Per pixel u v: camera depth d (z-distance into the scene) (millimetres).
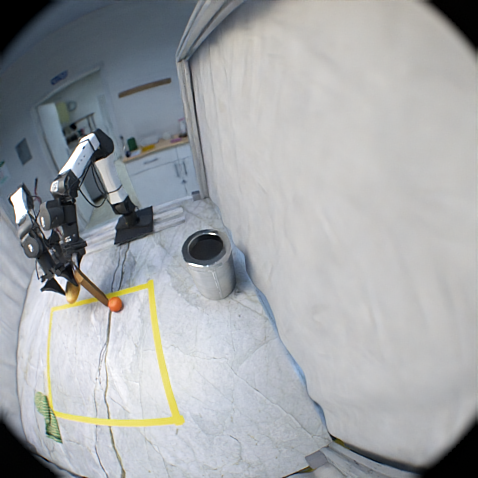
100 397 294
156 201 2133
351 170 119
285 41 109
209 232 494
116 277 609
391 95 62
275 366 395
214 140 525
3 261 382
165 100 1719
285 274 317
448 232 58
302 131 156
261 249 429
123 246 722
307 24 75
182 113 1914
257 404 325
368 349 140
